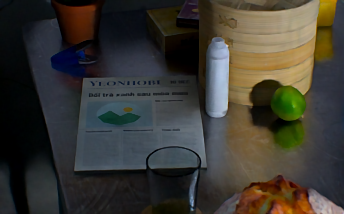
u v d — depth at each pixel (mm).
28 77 2059
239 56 1517
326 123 1506
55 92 1603
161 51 1734
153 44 1760
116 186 1359
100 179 1375
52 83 1631
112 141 1455
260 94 1545
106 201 1327
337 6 1902
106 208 1313
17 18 1984
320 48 1738
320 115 1528
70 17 1725
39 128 2129
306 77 1576
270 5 1495
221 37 1516
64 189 1354
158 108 1542
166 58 1709
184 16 1724
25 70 2049
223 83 1493
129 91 1592
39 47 1753
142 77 1635
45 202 2233
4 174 2169
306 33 1525
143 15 1873
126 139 1459
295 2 1509
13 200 2210
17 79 2055
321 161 1410
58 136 1479
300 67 1549
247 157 1422
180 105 1549
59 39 1782
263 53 1507
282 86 1546
